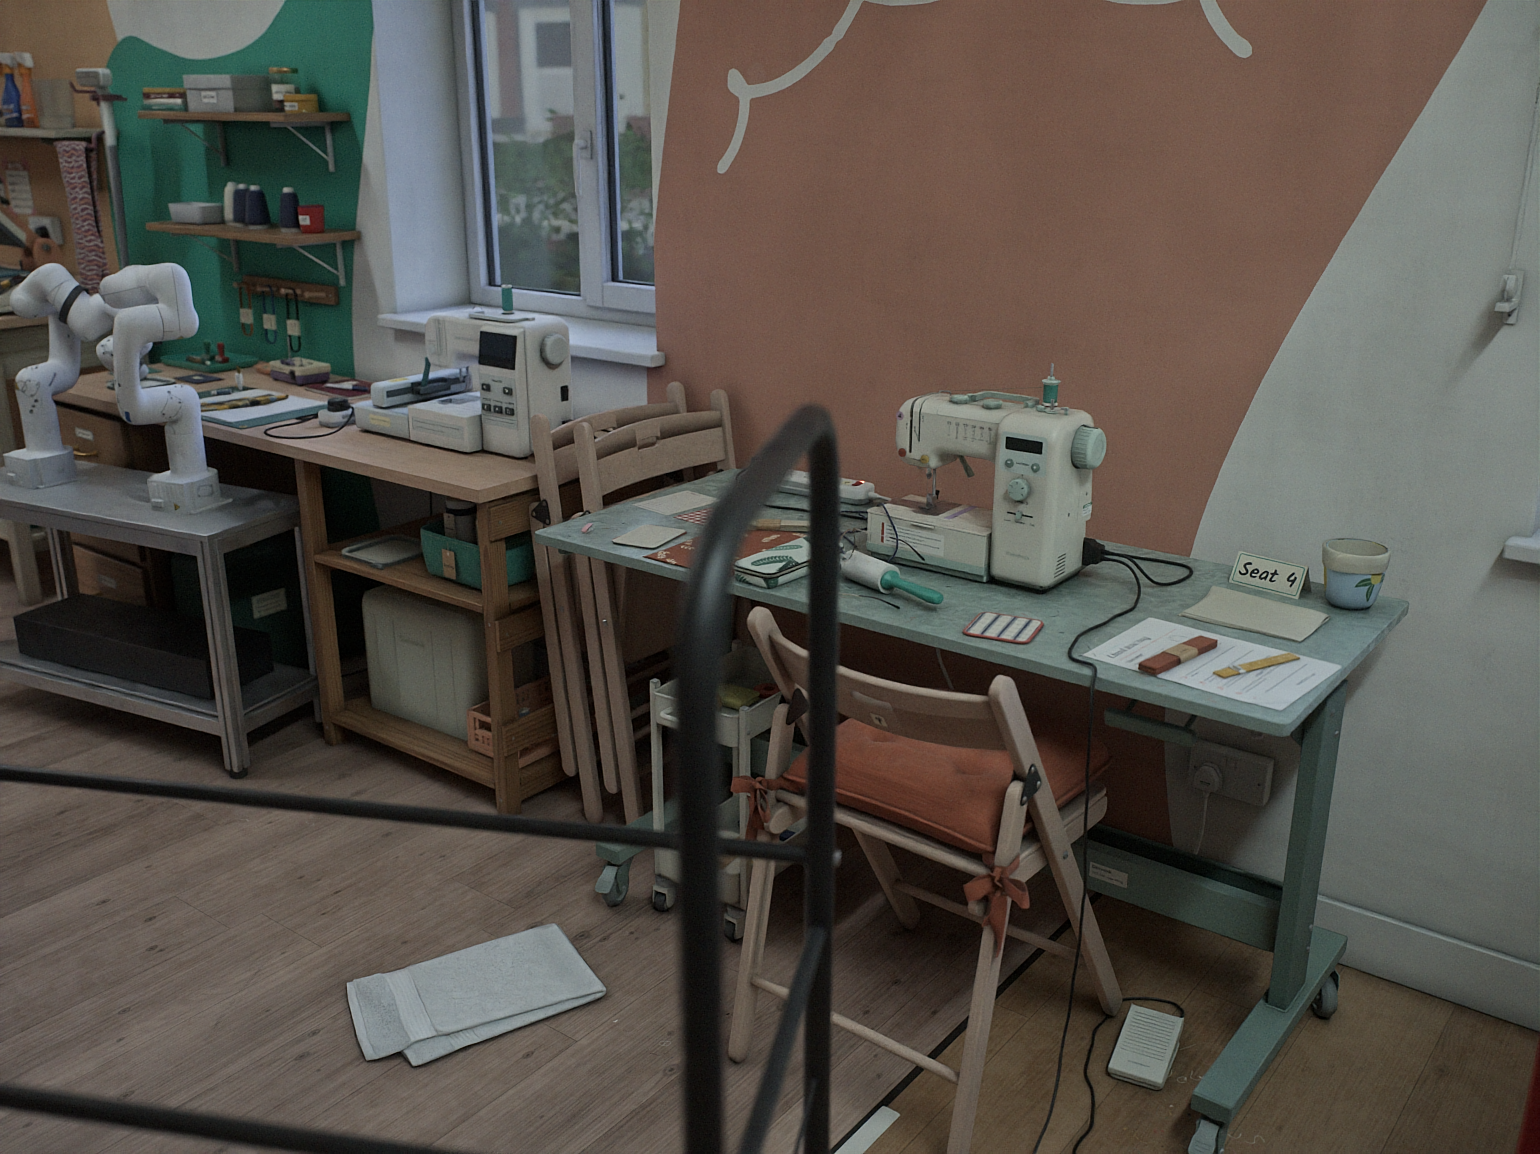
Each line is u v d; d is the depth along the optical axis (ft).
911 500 8.336
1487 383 7.346
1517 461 7.354
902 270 9.284
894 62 8.935
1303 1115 7.347
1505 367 7.276
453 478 9.664
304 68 12.408
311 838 10.049
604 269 11.955
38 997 8.290
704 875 2.914
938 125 8.861
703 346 10.471
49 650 11.812
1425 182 7.282
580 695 9.948
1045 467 7.386
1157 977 8.487
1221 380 8.188
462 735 10.920
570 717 10.116
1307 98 7.521
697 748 2.821
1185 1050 7.843
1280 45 7.535
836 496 4.259
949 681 9.564
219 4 12.900
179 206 13.119
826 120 9.343
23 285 11.066
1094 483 8.840
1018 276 8.794
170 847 9.928
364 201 12.376
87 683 11.497
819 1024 4.848
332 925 9.005
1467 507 7.558
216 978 8.468
